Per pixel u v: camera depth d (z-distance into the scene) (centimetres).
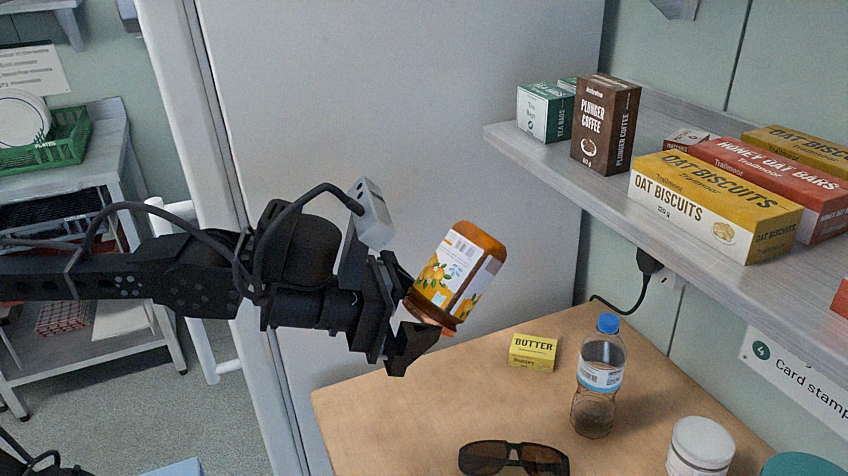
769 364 74.9
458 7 75.6
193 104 68.5
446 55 78.2
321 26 70.0
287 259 49.9
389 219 50.3
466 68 80.2
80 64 212.9
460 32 77.4
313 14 69.0
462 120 83.9
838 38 58.0
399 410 87.6
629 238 56.1
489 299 103.6
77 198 219.7
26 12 199.5
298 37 69.6
